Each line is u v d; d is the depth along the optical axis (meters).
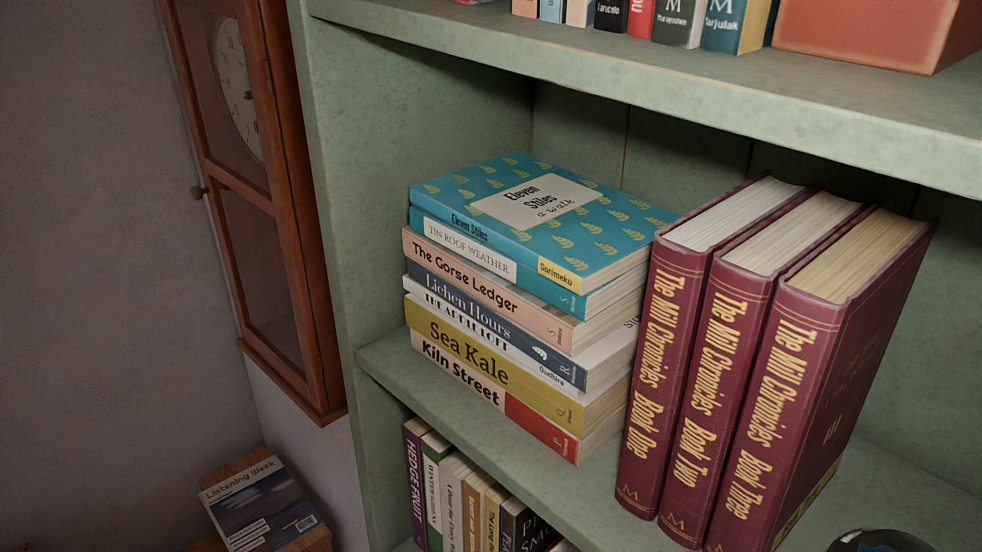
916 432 0.468
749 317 0.319
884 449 0.490
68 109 1.244
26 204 1.257
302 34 0.442
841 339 0.305
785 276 0.307
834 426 0.388
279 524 1.598
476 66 0.557
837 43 0.268
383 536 0.731
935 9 0.241
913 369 0.453
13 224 1.254
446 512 0.655
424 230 0.504
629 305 0.454
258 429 1.874
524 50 0.308
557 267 0.406
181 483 1.761
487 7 0.369
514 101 0.606
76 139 1.273
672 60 0.270
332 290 0.563
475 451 0.490
